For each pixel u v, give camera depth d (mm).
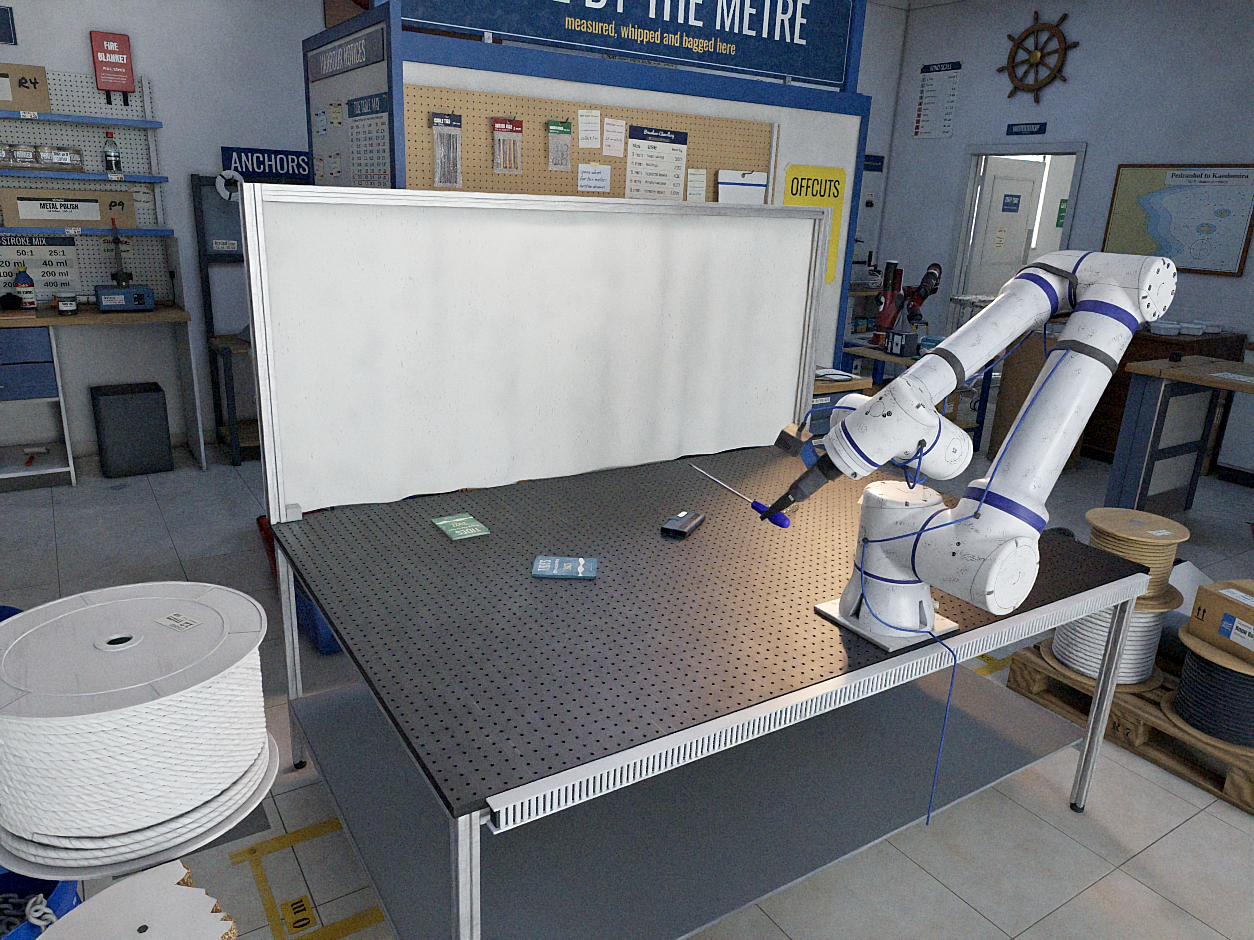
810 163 4198
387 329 2355
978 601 1630
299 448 2324
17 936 1358
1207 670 2597
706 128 3803
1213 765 2719
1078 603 2045
